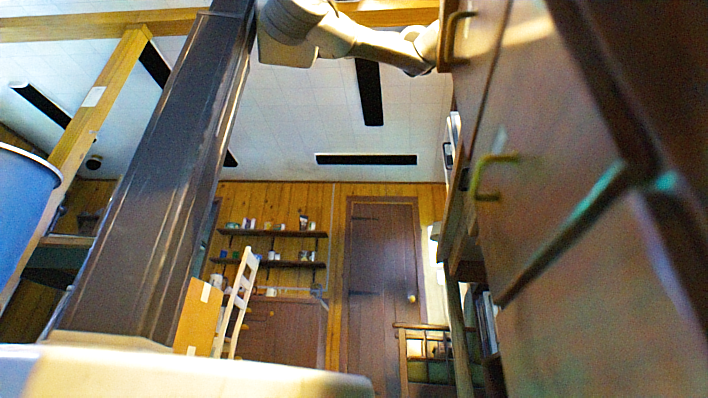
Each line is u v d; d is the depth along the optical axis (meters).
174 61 3.455
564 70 0.247
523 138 0.332
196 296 1.193
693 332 0.148
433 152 4.427
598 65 0.232
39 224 1.996
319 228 4.820
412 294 4.228
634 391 0.187
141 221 0.623
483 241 0.510
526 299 0.343
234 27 0.932
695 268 0.159
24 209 1.237
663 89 0.210
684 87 0.209
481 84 0.480
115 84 2.587
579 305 0.241
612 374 0.206
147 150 0.703
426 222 4.711
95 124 2.399
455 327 1.644
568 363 0.261
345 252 4.580
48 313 4.541
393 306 4.175
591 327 0.226
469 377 1.531
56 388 0.381
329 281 4.408
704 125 0.193
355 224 4.800
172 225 0.624
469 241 1.608
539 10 0.283
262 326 3.762
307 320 3.750
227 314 2.397
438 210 4.789
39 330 4.432
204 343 1.215
